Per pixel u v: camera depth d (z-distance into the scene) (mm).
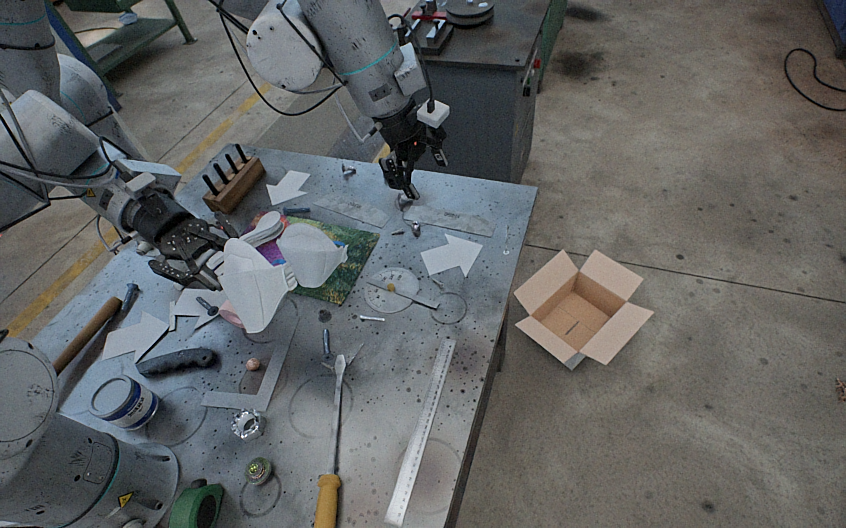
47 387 446
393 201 1067
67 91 758
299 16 555
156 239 649
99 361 859
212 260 952
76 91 773
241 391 786
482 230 972
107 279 999
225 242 672
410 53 620
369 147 2658
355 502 651
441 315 844
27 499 494
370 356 804
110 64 3392
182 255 640
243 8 627
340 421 732
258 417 727
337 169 1171
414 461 677
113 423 729
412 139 710
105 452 587
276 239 1022
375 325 845
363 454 694
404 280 904
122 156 681
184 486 691
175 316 907
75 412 794
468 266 913
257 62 575
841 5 2739
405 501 642
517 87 1532
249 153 1262
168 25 3790
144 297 953
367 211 1051
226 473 697
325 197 1100
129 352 865
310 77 593
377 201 1073
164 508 667
